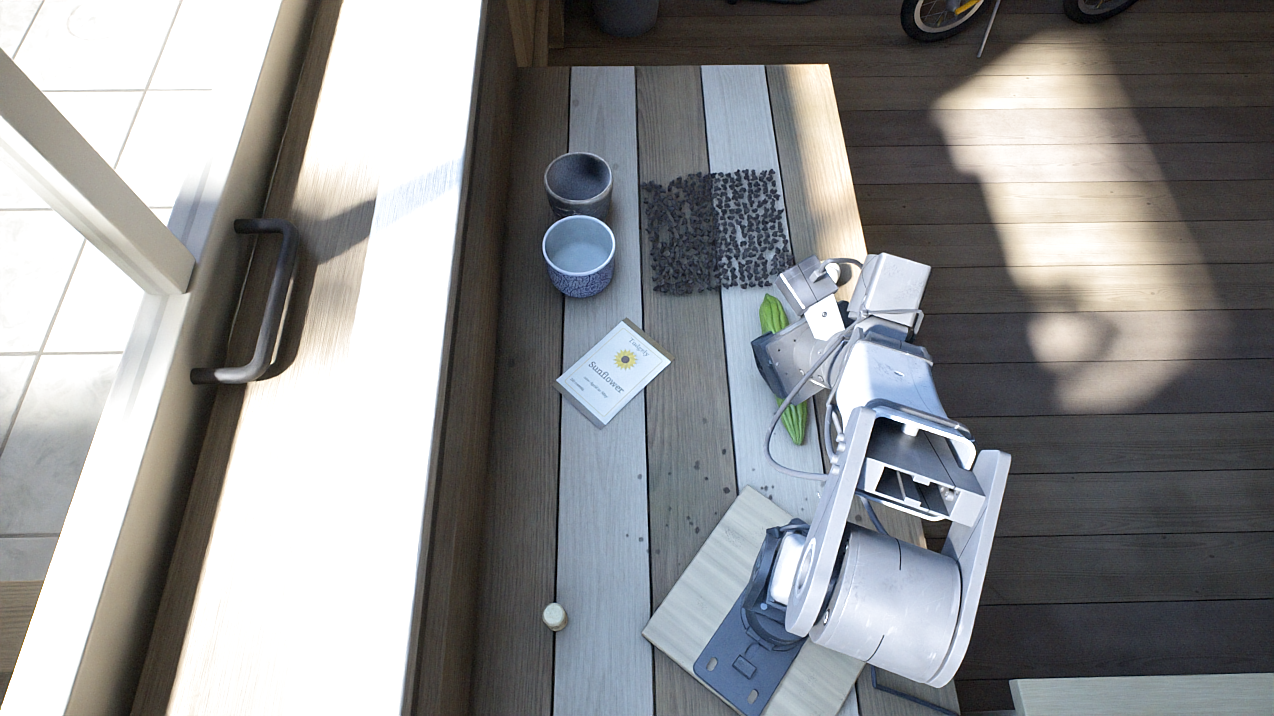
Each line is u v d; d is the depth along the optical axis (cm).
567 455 82.0
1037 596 156.3
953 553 38.5
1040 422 175.0
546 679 71.3
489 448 82.3
